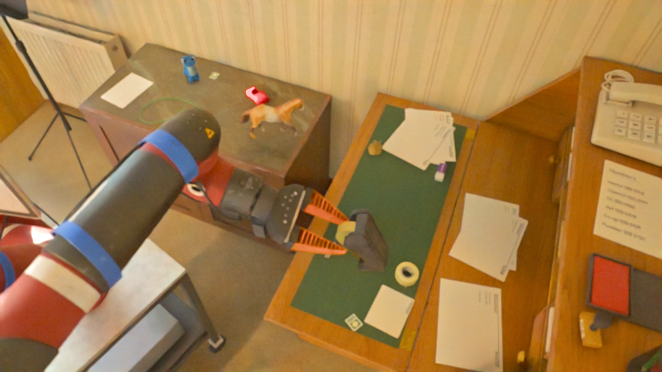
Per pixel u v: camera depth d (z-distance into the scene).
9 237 0.889
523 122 1.452
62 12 2.032
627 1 1.145
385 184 1.342
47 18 2.020
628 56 1.244
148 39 1.948
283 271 1.993
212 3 1.668
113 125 1.706
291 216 0.845
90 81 2.137
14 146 2.395
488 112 1.562
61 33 1.955
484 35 1.362
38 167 2.313
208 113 0.730
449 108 1.613
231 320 1.859
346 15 1.492
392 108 1.533
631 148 0.999
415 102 1.554
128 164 0.634
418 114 1.513
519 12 1.271
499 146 1.439
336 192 1.324
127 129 1.688
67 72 2.158
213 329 1.631
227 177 0.812
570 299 0.817
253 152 1.577
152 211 0.621
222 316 1.868
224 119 1.669
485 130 1.479
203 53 1.883
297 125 1.657
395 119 1.503
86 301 0.557
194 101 1.723
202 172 0.773
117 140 1.798
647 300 0.814
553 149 1.435
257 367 1.750
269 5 1.579
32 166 2.317
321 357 1.777
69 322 0.541
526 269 1.184
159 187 0.629
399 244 1.223
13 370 0.490
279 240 0.839
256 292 1.933
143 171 0.626
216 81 1.792
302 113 1.694
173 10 1.767
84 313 0.563
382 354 1.051
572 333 0.780
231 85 1.780
